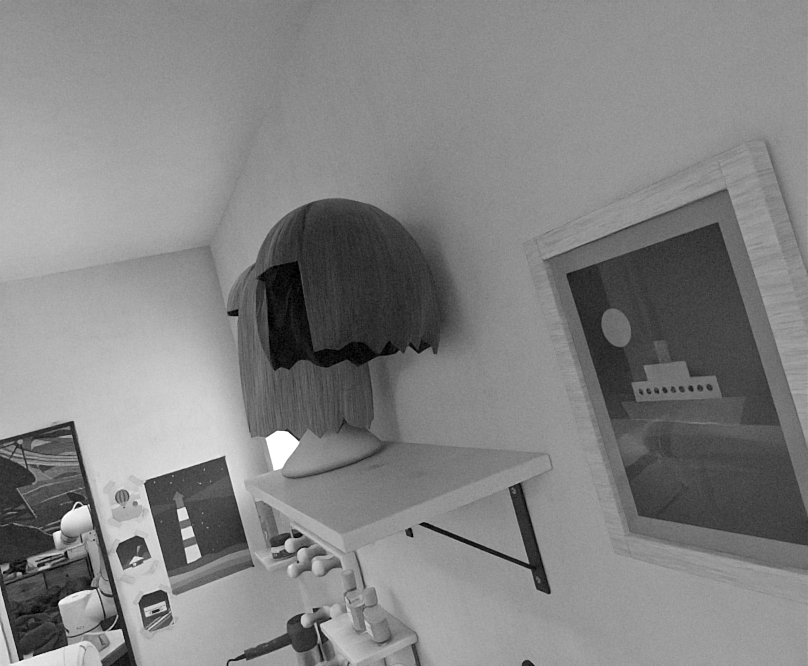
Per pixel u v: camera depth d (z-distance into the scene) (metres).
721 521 0.462
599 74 0.488
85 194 1.460
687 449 0.475
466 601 0.941
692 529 0.489
